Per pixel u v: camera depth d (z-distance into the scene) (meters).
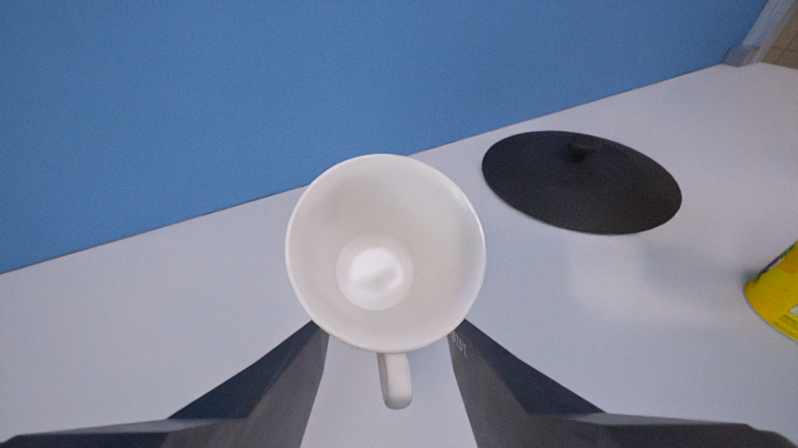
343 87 0.387
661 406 0.223
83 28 0.264
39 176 0.310
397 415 0.226
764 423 0.213
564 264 0.320
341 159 0.446
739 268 0.308
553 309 0.283
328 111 0.397
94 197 0.341
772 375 0.235
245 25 0.309
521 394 0.071
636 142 0.492
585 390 0.233
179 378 0.253
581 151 0.391
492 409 0.081
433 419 0.223
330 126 0.409
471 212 0.117
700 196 0.389
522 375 0.078
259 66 0.335
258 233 0.375
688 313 0.275
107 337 0.283
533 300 0.291
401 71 0.407
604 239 0.343
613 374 0.240
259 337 0.276
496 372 0.079
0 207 0.311
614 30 0.528
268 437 0.073
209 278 0.328
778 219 0.354
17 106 0.275
